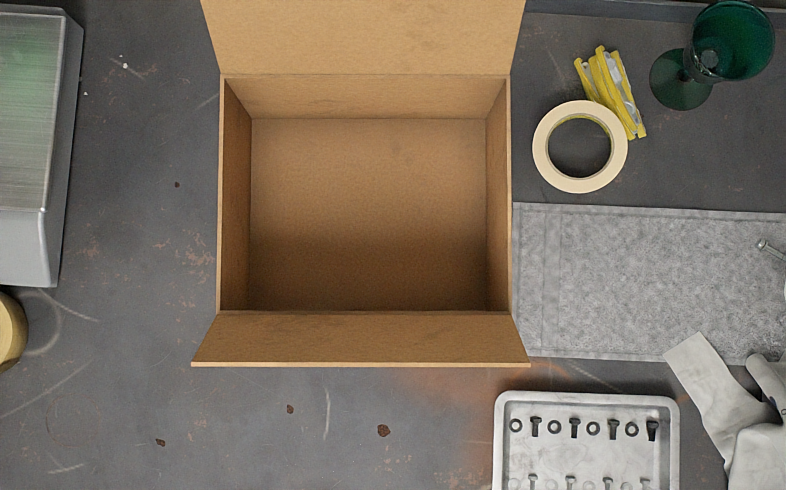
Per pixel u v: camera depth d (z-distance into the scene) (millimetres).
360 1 818
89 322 1096
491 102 1026
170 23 1129
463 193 1106
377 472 1081
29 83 1015
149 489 1079
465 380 1091
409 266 1098
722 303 1094
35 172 1006
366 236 1102
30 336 1095
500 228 966
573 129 1117
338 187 1107
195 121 1118
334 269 1098
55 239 1066
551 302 1094
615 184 1111
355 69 914
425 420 1086
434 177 1108
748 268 1098
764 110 1119
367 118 1112
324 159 1110
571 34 1128
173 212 1108
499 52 887
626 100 1090
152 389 1090
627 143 1116
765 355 1089
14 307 1075
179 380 1091
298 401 1088
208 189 1111
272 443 1084
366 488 1080
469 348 814
